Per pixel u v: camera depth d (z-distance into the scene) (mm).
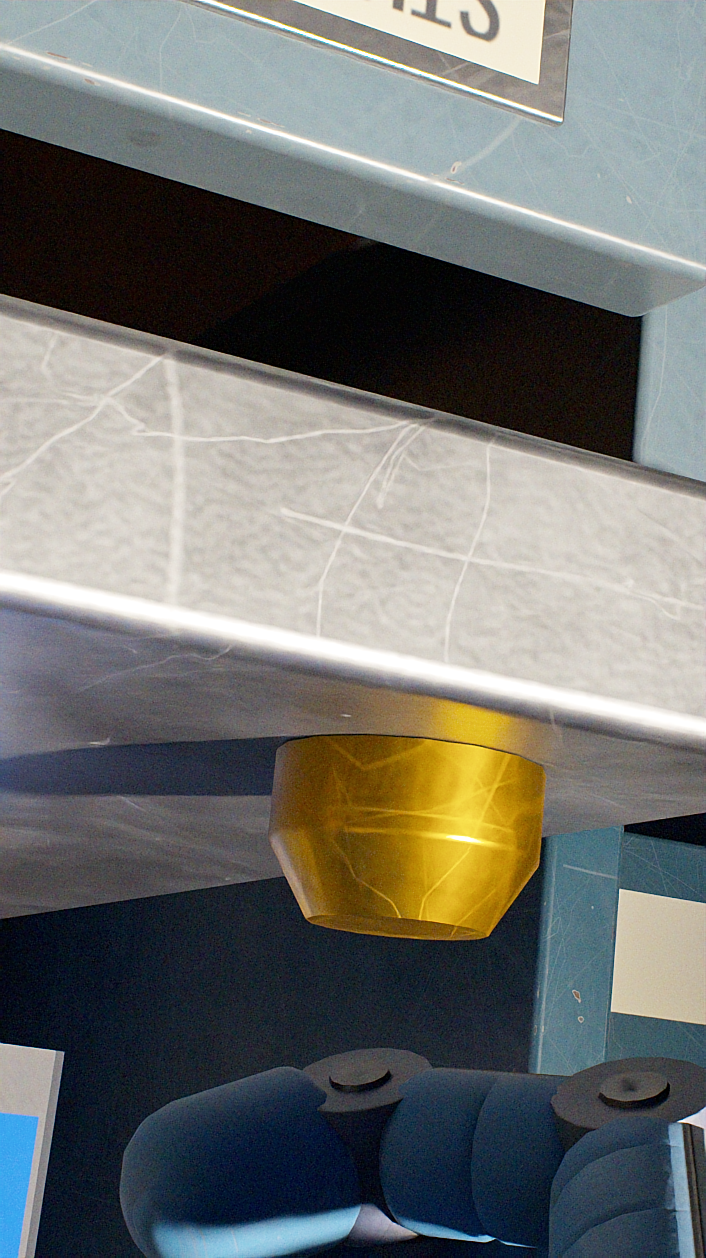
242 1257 186
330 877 311
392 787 308
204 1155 186
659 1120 178
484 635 287
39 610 262
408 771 308
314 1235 189
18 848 453
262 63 298
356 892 310
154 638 269
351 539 280
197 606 269
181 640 270
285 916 686
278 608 274
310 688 285
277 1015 679
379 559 281
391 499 283
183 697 298
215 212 445
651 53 327
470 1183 185
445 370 399
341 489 280
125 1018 771
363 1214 191
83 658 281
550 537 293
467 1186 185
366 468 282
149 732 323
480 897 312
